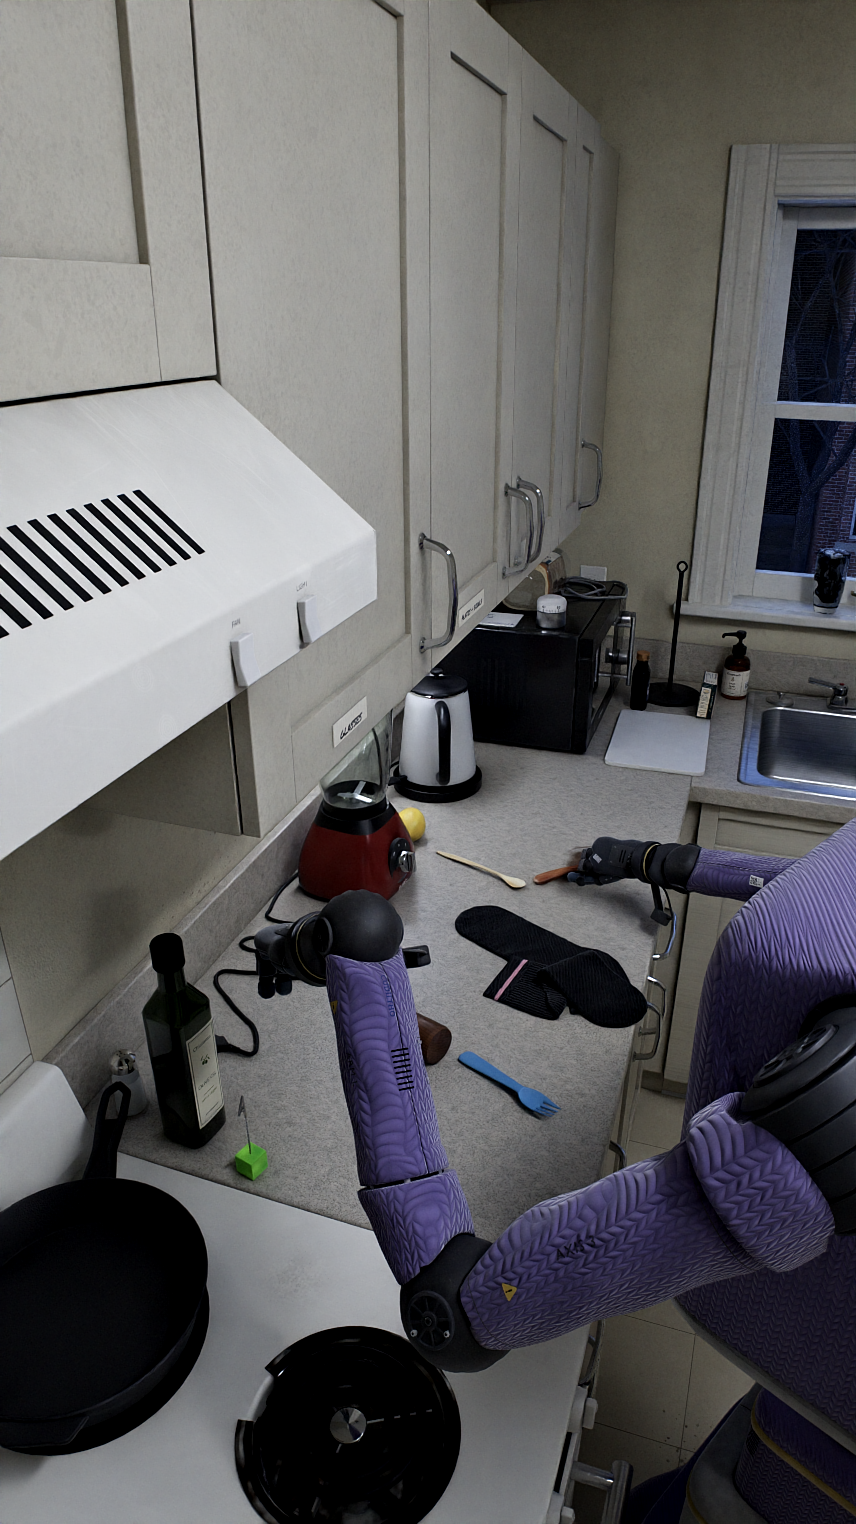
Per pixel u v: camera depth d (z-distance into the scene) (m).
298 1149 1.102
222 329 0.668
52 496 0.467
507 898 1.578
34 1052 1.085
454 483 1.236
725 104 1.964
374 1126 0.717
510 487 1.441
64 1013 1.129
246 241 0.680
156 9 0.546
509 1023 1.300
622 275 2.171
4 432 0.475
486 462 1.360
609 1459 1.607
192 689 0.479
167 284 0.601
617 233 2.138
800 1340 0.710
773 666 2.404
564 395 1.748
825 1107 0.528
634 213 2.109
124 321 0.568
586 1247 0.604
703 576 2.377
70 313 0.523
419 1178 0.706
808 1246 0.542
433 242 1.026
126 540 0.481
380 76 0.861
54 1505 0.750
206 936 1.390
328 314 0.835
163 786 0.849
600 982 1.362
